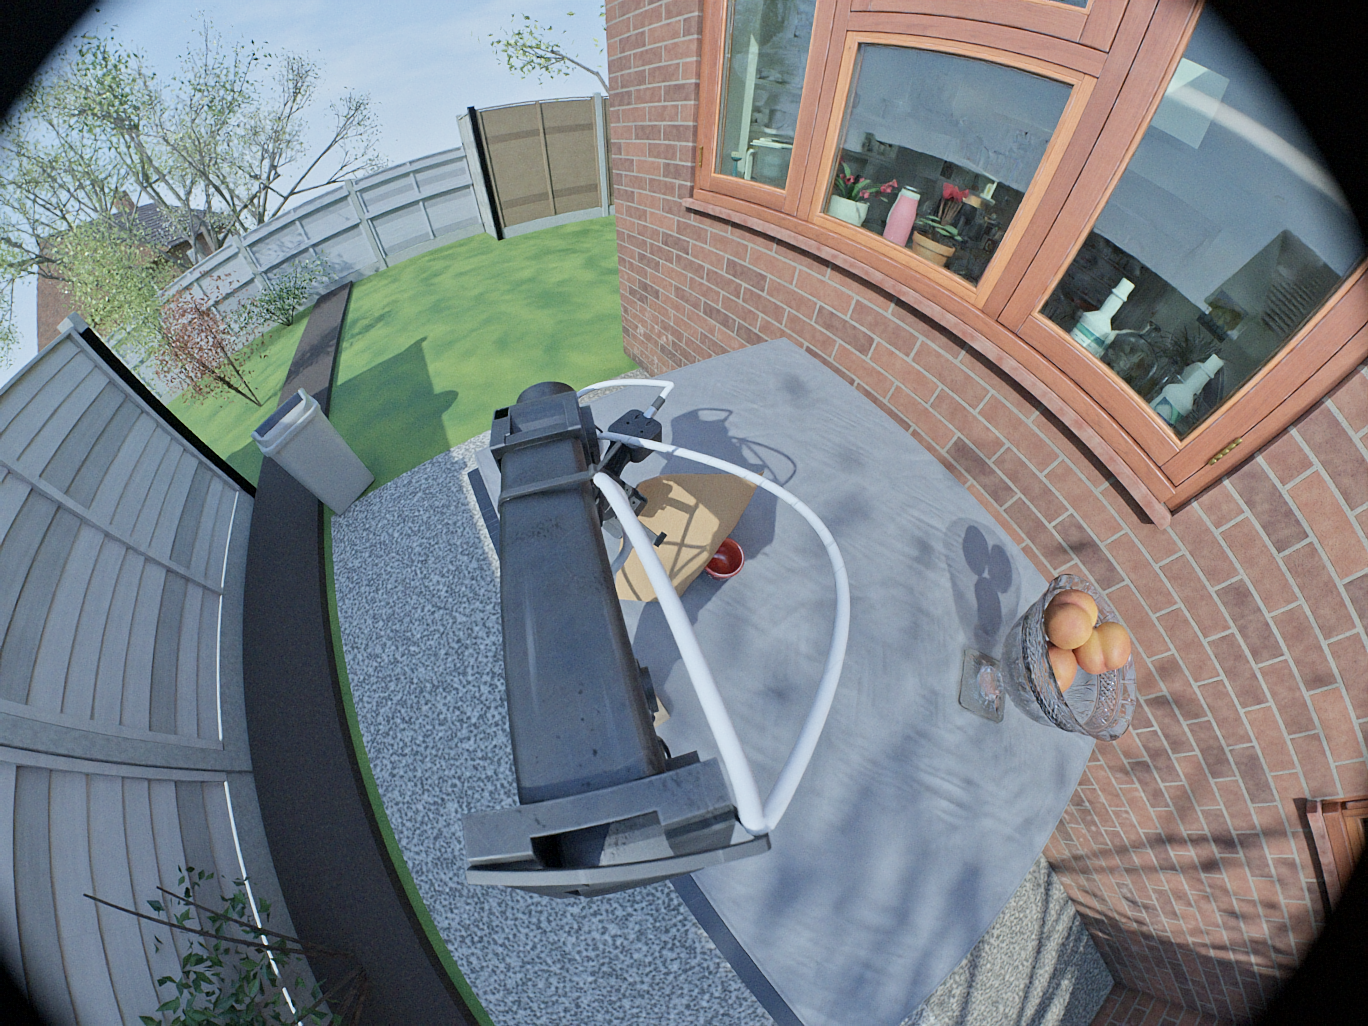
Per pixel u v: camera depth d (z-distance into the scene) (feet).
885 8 0.783
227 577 4.132
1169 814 1.029
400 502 5.381
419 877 2.767
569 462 0.632
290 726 3.334
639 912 2.751
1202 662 0.920
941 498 2.322
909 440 2.628
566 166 11.767
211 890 1.493
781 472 2.406
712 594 1.966
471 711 3.822
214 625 3.527
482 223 14.057
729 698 1.686
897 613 1.883
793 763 0.321
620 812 0.293
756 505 2.264
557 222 13.849
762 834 0.267
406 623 4.345
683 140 2.885
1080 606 1.026
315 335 9.234
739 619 1.892
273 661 3.755
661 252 4.491
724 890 1.222
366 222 10.779
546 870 0.256
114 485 2.154
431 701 3.849
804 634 1.842
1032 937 1.893
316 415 4.114
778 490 0.792
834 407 2.791
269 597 4.264
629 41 2.243
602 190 13.416
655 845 0.410
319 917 2.159
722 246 3.536
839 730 1.580
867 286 2.446
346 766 3.194
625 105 3.061
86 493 1.679
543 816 0.290
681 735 1.600
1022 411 1.839
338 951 1.883
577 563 0.495
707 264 3.916
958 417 2.349
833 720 1.607
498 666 4.113
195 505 3.789
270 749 3.128
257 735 3.187
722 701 0.342
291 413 3.743
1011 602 1.880
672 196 3.619
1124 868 1.362
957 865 1.144
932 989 0.805
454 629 4.330
